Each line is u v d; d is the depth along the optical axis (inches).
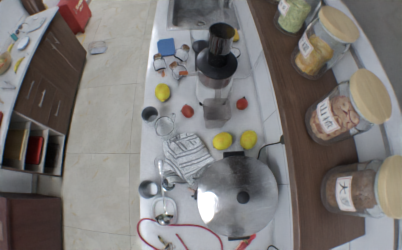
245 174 21.70
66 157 64.01
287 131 11.78
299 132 11.71
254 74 36.48
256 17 15.61
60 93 60.07
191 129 33.04
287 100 12.52
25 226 35.12
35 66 44.96
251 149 31.99
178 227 27.33
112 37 85.58
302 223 9.65
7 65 37.85
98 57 80.95
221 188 21.07
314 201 10.11
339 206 8.32
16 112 38.50
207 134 32.79
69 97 66.34
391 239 6.61
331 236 9.22
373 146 9.63
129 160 64.74
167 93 33.07
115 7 95.21
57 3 66.90
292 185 10.91
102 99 72.99
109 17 91.76
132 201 59.78
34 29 44.55
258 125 33.54
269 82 29.16
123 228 56.25
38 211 42.39
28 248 33.33
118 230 55.87
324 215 9.76
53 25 50.66
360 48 10.29
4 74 38.90
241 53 39.25
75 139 66.73
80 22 81.39
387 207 5.05
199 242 26.53
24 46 41.30
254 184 21.17
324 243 9.09
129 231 56.01
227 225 19.81
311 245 9.11
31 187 55.70
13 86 37.18
